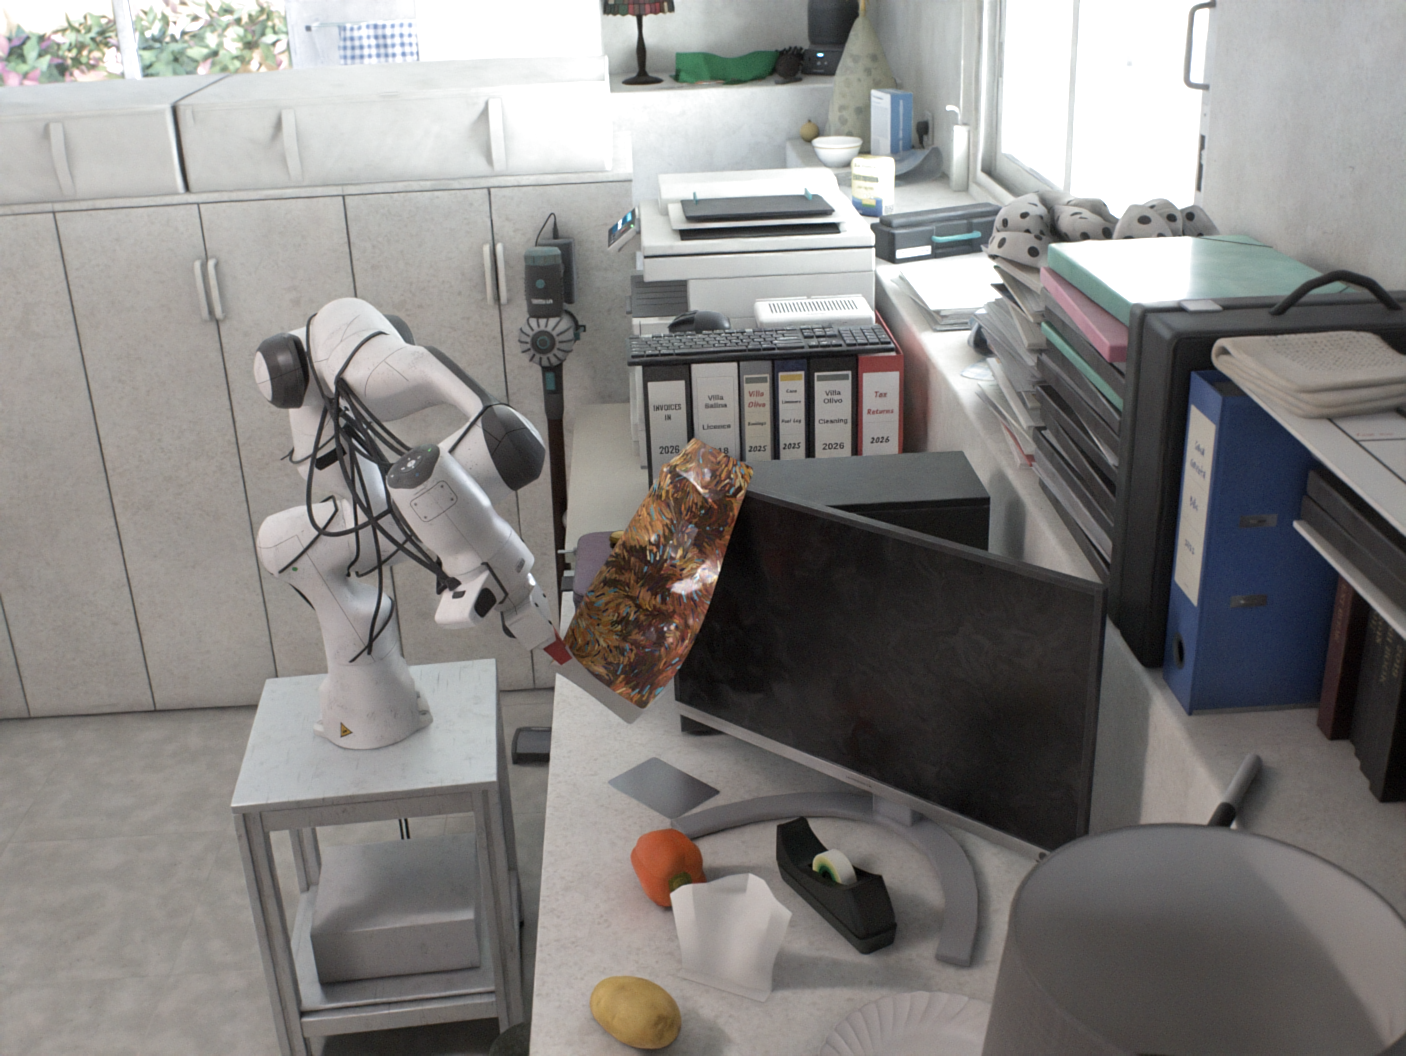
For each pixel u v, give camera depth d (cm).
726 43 493.7
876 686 164.4
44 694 353.3
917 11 424.7
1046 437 188.7
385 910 245.2
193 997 264.1
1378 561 115.5
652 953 160.2
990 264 288.4
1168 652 146.0
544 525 343.4
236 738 345.2
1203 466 133.9
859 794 186.5
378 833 308.7
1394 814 125.7
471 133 310.0
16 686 352.0
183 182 310.8
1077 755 149.6
